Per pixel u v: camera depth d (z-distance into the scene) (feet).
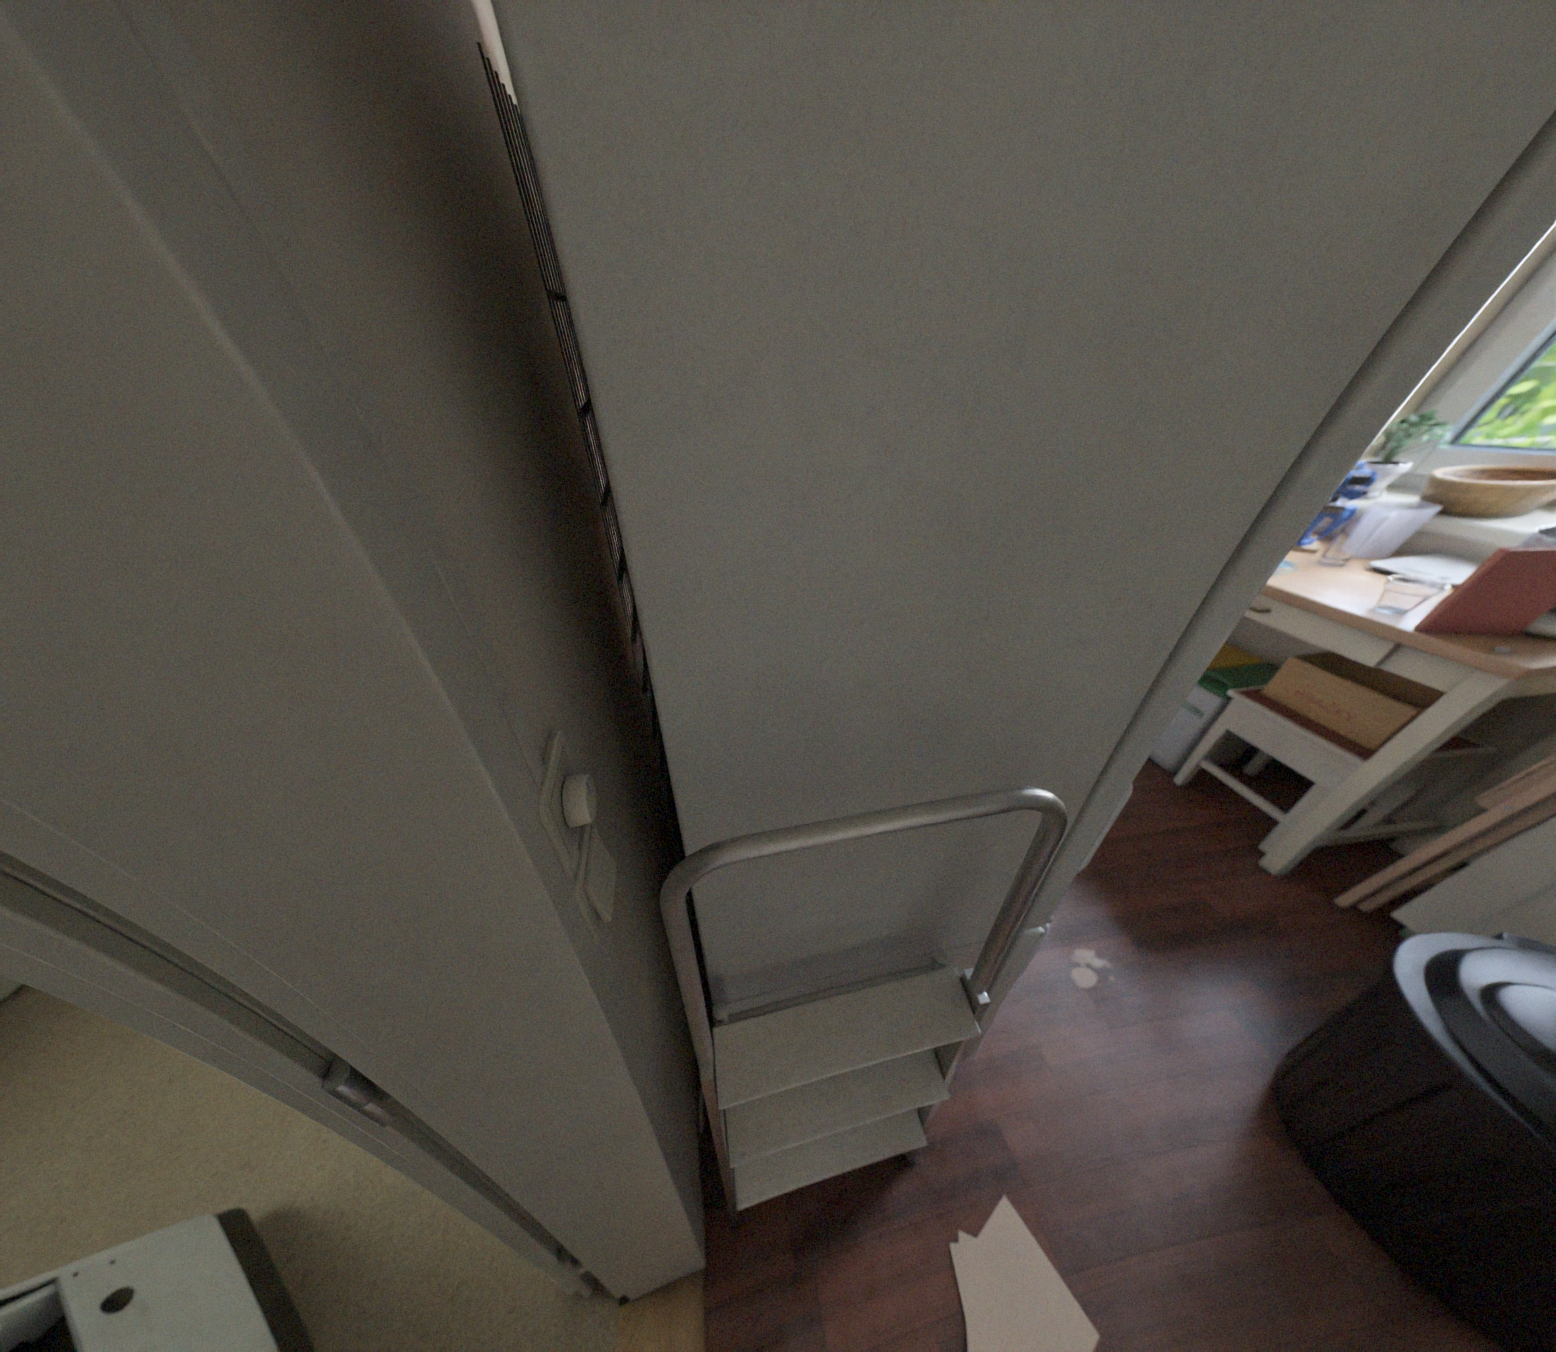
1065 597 1.506
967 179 0.913
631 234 0.853
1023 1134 3.878
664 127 0.803
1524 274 5.569
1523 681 4.158
